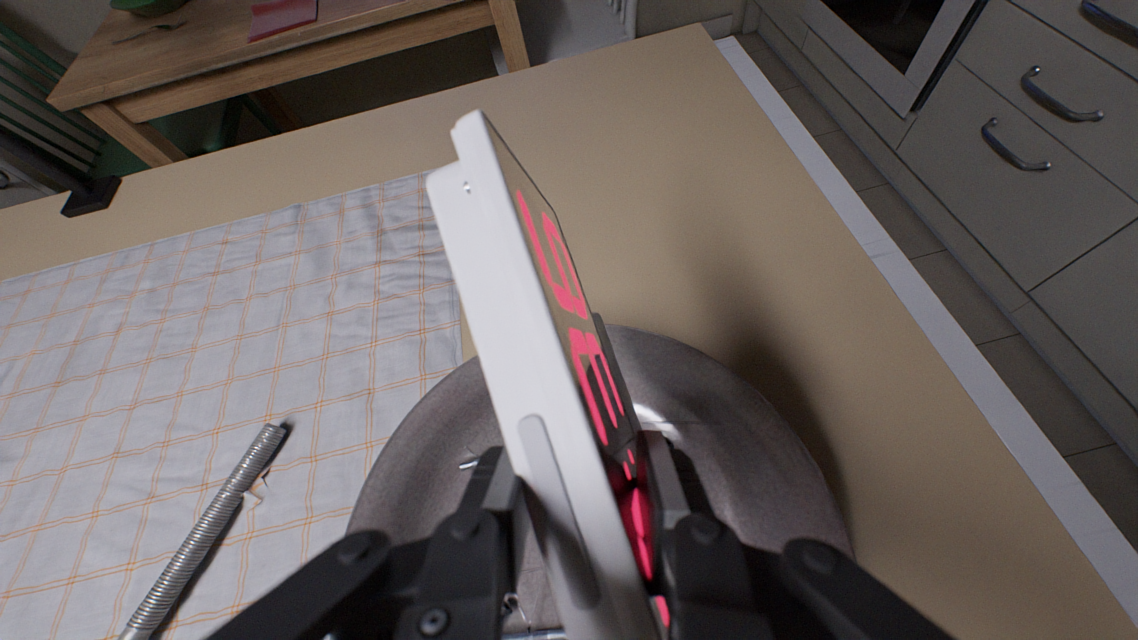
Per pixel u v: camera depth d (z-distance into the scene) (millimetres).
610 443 110
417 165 548
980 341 1137
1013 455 302
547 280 108
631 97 555
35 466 407
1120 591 260
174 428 406
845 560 74
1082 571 264
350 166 567
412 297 443
